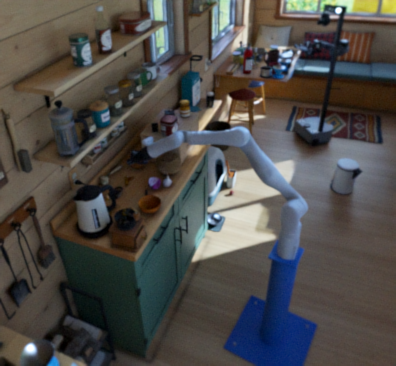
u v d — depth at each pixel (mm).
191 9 3098
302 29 5010
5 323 1733
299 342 2251
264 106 4677
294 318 2385
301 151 3987
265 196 3419
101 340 2043
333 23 4817
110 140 2167
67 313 2206
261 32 5156
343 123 4410
